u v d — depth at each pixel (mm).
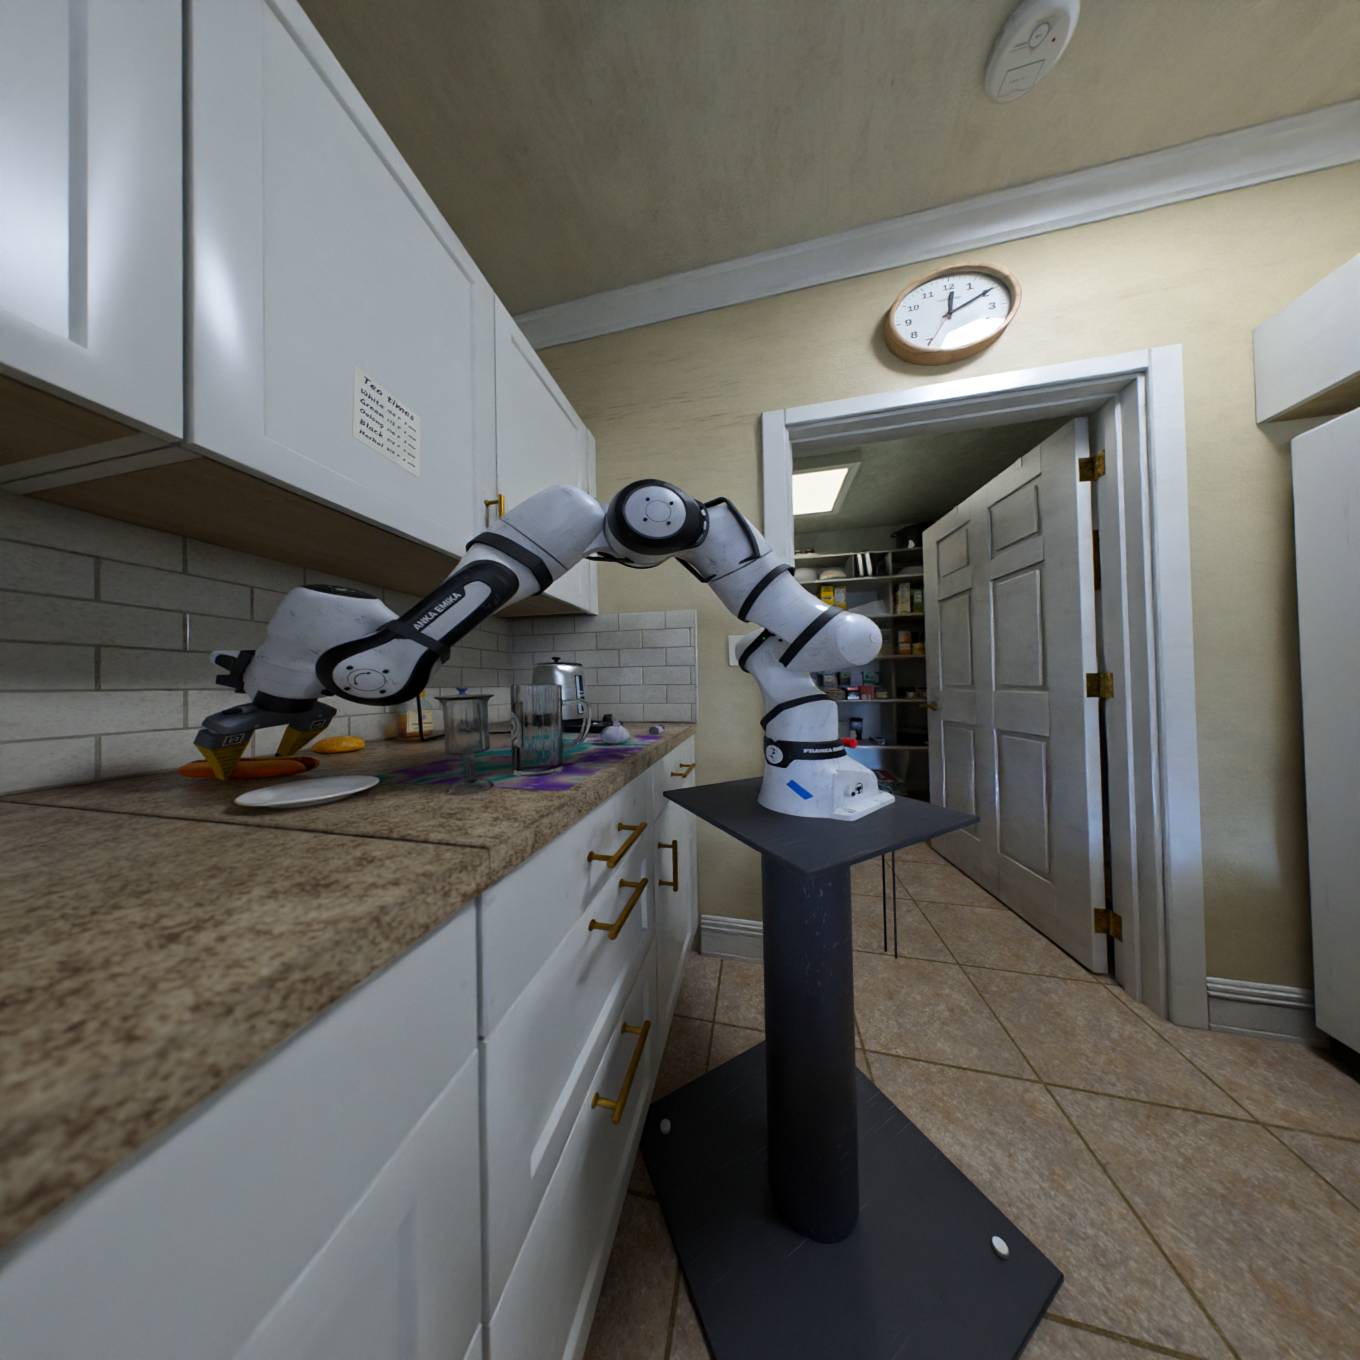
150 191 331
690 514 433
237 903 205
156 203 334
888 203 950
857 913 1325
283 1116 162
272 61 423
